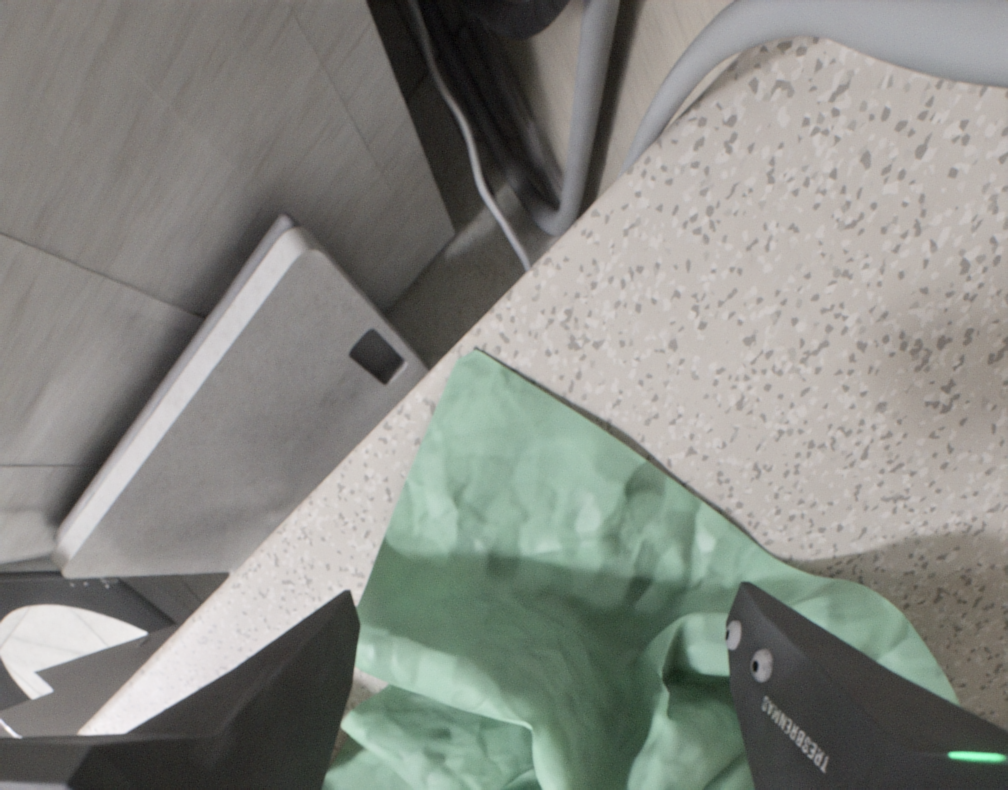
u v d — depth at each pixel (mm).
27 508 648
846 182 173
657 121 173
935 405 198
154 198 423
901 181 171
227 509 842
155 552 822
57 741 65
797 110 167
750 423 209
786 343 195
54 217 381
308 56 412
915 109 163
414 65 758
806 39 159
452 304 889
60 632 1342
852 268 183
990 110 161
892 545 223
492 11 424
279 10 368
